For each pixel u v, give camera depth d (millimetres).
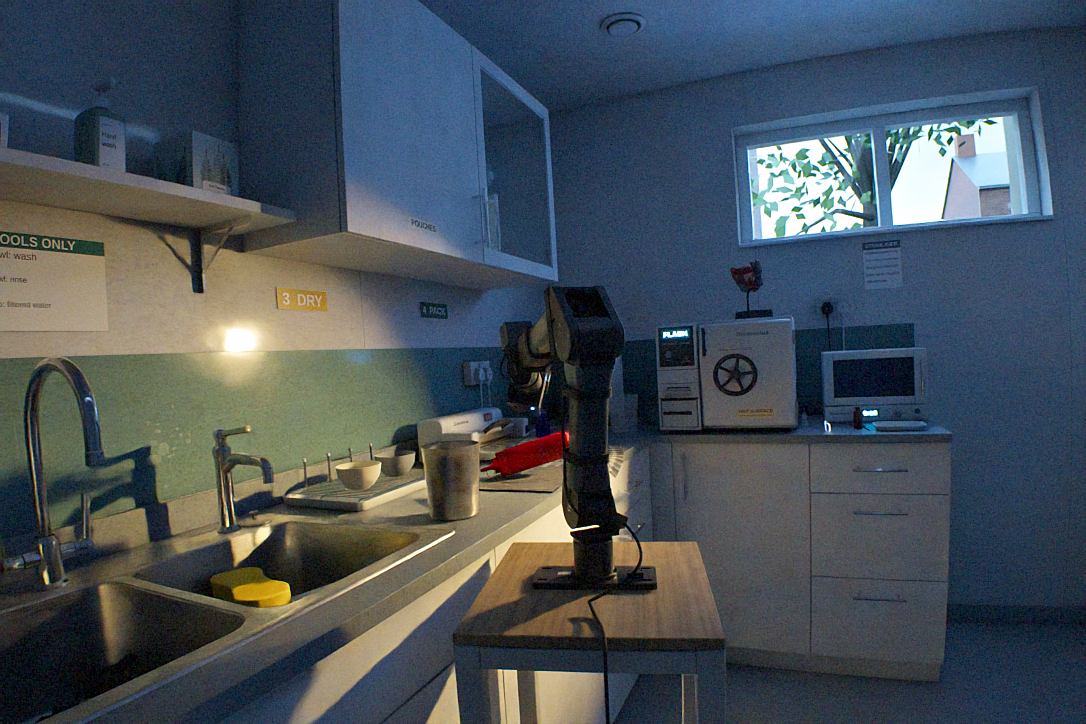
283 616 743
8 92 892
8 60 885
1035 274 2169
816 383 2550
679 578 903
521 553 1065
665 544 1067
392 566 931
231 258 1336
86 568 945
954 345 2316
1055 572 2185
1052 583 2191
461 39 1673
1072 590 2157
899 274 2385
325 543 1200
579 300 924
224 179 1141
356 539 1166
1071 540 2156
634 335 2878
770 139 2682
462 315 2248
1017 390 2224
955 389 2324
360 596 814
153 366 1153
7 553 876
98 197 957
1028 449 2217
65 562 963
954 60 2228
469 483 1190
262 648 662
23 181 828
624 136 2837
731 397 2108
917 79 2296
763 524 2093
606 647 708
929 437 1838
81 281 1023
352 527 1172
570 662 738
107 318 1068
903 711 1789
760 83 2562
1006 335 2231
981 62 2184
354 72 1254
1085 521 2131
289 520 1244
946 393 2340
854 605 1977
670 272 2788
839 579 1995
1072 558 2155
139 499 1113
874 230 2401
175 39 1193
